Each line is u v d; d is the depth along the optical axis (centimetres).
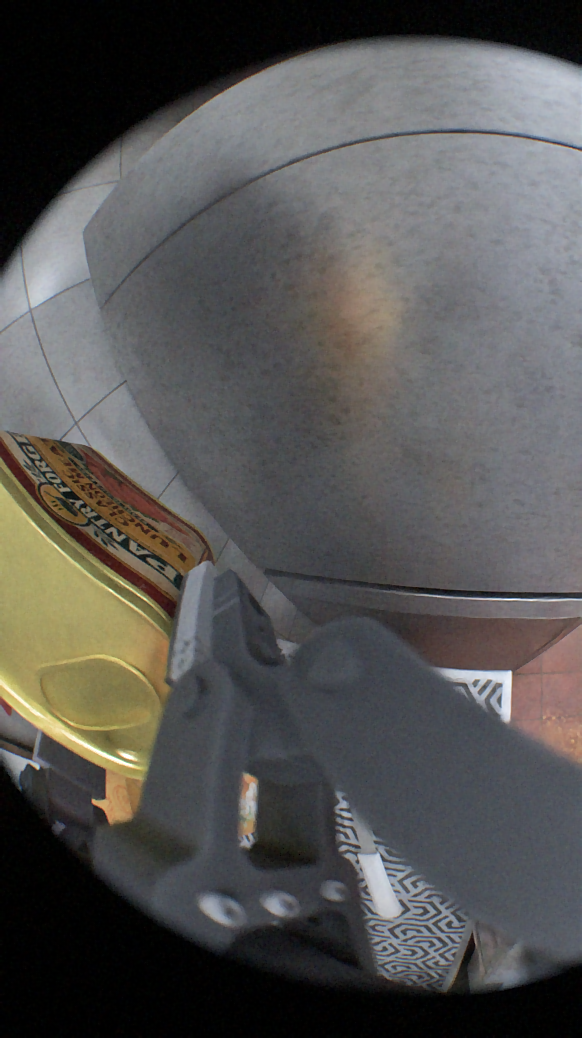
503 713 23.0
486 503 22.1
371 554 30.7
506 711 23.1
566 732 76.1
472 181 5.8
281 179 5.3
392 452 19.4
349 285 10.8
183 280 9.0
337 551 31.3
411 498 22.9
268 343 13.5
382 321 12.4
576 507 20.8
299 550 32.7
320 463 21.1
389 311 11.9
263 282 10.3
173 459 22.6
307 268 10.0
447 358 13.7
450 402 15.8
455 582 33.2
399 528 26.2
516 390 14.4
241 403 17.1
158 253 6.7
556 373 13.0
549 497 20.5
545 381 13.6
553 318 10.7
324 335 13.2
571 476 18.5
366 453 19.8
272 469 22.2
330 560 33.3
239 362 14.5
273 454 20.8
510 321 11.4
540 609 37.4
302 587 42.5
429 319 12.1
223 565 38.2
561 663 96.4
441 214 7.5
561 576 29.5
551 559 27.0
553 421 15.5
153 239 5.6
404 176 5.9
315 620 57.5
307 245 8.9
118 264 5.7
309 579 40.6
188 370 14.6
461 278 10.1
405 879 10.2
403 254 9.4
